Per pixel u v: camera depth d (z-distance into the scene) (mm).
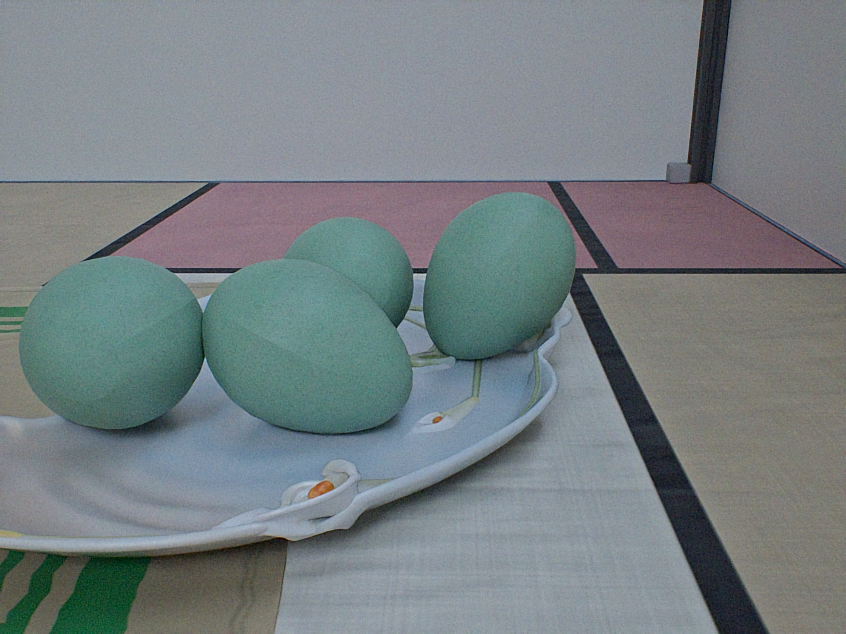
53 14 782
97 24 783
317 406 271
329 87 795
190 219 664
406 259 355
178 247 578
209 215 678
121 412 263
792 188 604
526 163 813
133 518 242
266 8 773
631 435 305
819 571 229
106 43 789
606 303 452
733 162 732
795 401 332
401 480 231
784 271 508
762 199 663
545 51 778
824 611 213
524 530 248
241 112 806
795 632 206
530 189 775
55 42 790
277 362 265
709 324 419
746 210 677
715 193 747
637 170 812
